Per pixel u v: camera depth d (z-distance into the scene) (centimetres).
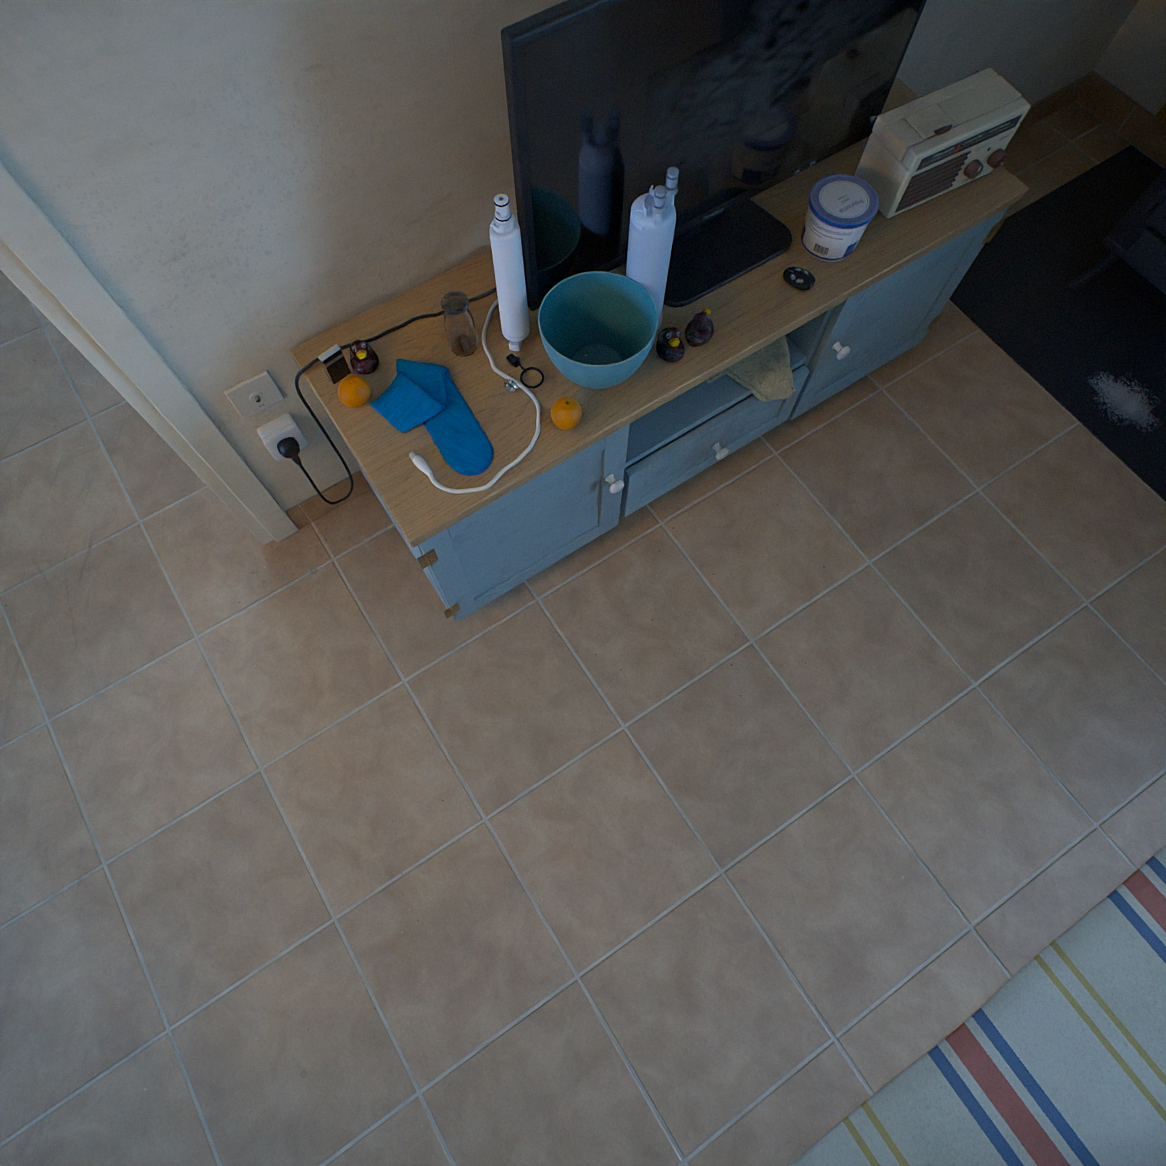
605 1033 136.0
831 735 154.9
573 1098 132.4
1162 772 151.7
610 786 151.7
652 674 159.9
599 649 162.0
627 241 121.0
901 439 180.1
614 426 122.1
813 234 130.0
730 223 135.4
